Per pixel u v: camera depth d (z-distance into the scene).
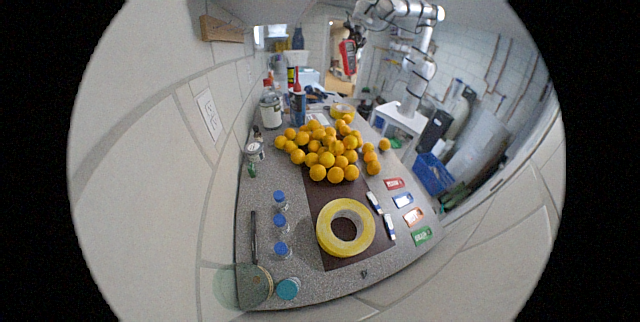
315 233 0.310
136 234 0.053
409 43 1.889
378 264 0.256
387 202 0.376
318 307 0.206
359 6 0.391
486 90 0.818
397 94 2.808
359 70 2.943
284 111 0.735
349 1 1.503
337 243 0.252
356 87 3.295
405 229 0.314
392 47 2.206
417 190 0.408
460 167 1.244
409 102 0.756
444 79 1.508
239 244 0.271
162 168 0.113
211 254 0.181
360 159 0.497
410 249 0.273
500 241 0.062
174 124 0.139
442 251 0.221
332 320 0.129
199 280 0.122
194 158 0.195
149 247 0.064
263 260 0.254
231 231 0.293
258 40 0.952
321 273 0.245
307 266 0.255
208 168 0.243
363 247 0.246
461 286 0.062
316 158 0.424
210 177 0.248
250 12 0.288
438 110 1.429
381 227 0.321
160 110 0.105
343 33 4.291
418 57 0.569
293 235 0.304
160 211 0.098
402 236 0.301
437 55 1.430
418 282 0.147
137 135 0.070
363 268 0.252
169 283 0.068
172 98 0.126
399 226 0.322
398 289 0.163
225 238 0.253
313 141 0.473
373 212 0.353
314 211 0.351
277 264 0.252
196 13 0.107
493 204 0.196
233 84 0.398
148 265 0.052
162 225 0.095
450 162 1.481
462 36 0.799
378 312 0.115
